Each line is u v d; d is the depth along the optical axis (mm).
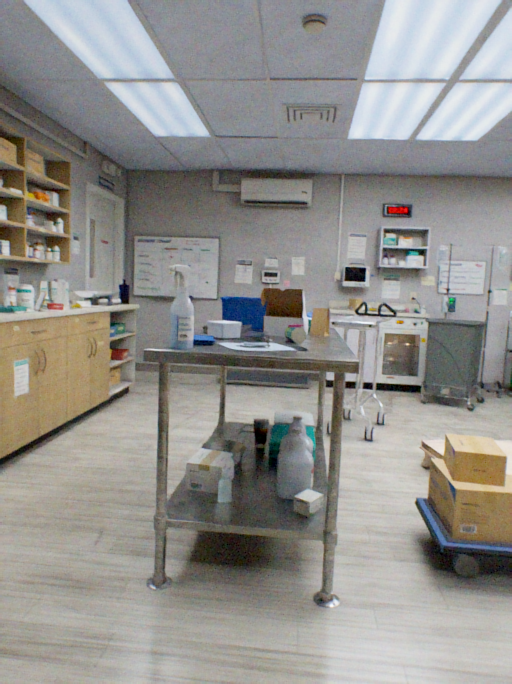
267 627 1679
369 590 1911
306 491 2025
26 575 1916
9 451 2974
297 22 2680
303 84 3471
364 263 6105
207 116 4239
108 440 3586
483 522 1998
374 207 6030
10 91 3806
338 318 3955
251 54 3060
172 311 1806
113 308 4445
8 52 3169
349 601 1838
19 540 2169
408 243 5821
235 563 2059
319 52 3010
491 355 6056
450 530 2034
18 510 2449
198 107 3998
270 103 3863
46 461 3122
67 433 3710
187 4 2543
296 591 1886
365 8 2516
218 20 2684
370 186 6011
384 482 3008
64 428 3830
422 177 5941
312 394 5460
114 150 5449
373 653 1578
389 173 5950
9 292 3725
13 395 2982
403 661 1549
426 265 5789
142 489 2759
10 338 2925
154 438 3677
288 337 2209
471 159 5226
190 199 6245
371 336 5720
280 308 2479
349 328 3689
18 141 3649
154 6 2574
